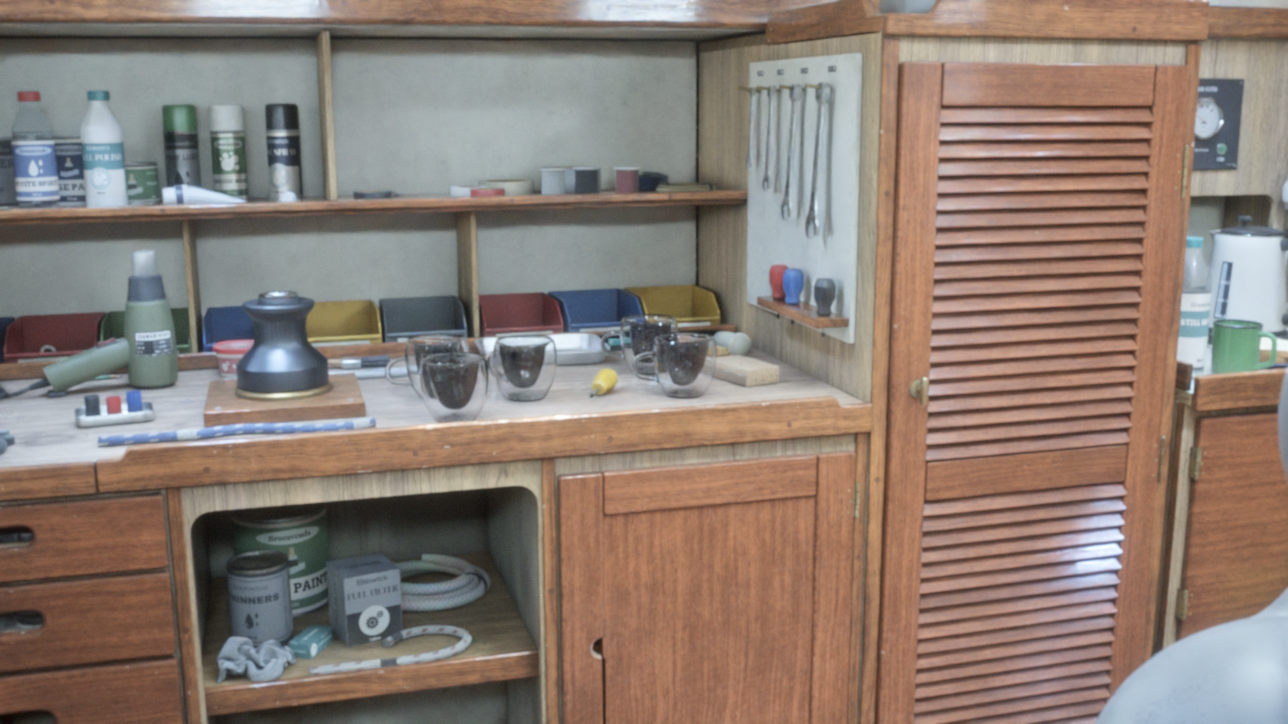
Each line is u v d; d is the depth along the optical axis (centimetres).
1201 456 205.1
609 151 251.5
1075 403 197.6
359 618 192.4
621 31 223.8
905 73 177.8
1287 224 258.9
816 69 196.7
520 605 204.2
